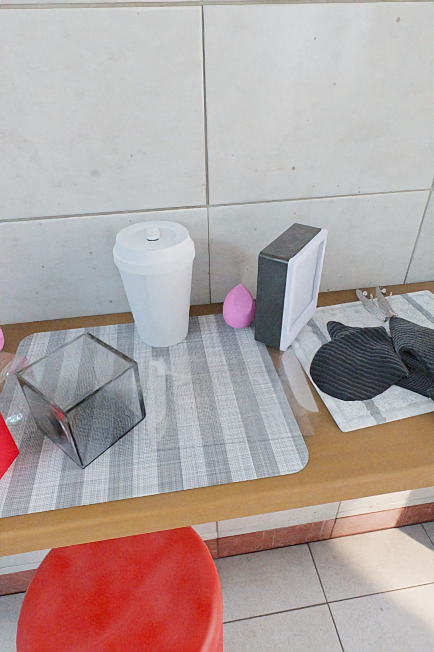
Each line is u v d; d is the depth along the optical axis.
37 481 0.368
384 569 1.044
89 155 0.464
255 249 0.566
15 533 0.334
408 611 0.970
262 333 0.503
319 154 0.504
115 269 0.550
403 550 1.081
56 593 0.613
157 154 0.474
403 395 0.441
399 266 0.620
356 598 0.993
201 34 0.415
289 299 0.455
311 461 0.382
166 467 0.377
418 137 0.510
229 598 0.998
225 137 0.475
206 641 0.561
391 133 0.502
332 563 1.058
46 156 0.458
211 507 0.354
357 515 1.058
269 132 0.480
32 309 0.566
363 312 0.566
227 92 0.449
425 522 1.141
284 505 0.370
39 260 0.527
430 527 1.128
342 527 1.083
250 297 0.524
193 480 0.366
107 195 0.493
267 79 0.447
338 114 0.480
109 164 0.473
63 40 0.401
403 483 0.380
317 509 1.008
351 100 0.473
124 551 0.661
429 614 0.964
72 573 0.636
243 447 0.393
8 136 0.441
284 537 1.065
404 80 0.470
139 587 0.619
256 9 0.410
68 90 0.425
